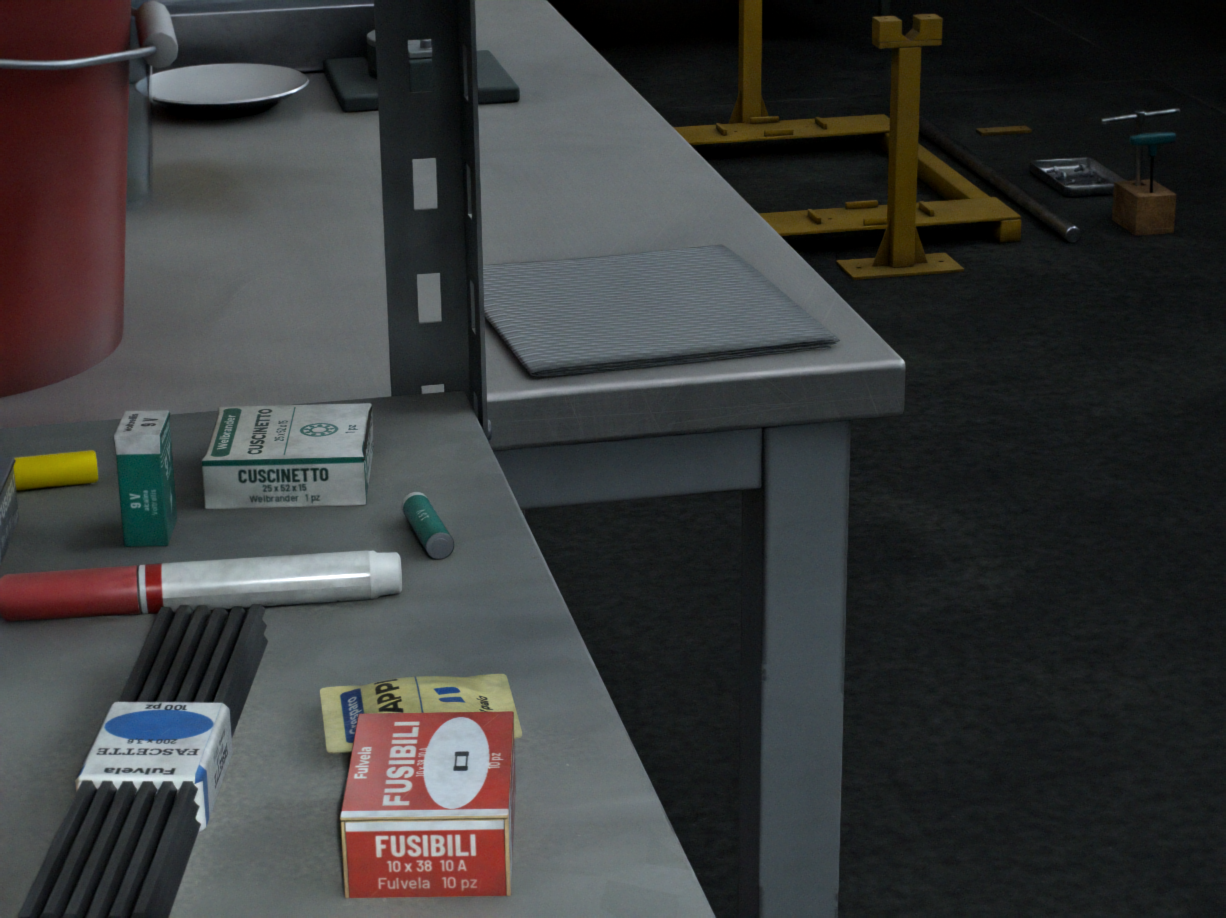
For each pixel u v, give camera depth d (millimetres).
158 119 1719
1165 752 2712
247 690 811
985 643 2969
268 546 930
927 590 3111
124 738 750
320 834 733
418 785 706
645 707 2824
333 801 751
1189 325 4060
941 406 3720
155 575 869
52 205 1182
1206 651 2942
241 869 715
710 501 3386
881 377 1239
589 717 800
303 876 711
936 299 4199
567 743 784
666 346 1247
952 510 3348
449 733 735
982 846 2531
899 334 4031
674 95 5587
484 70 1794
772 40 6118
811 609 1297
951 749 2724
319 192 1539
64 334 1215
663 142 1645
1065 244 4490
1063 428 3630
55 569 912
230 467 958
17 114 1150
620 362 1228
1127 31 6186
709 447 1255
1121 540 3249
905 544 3244
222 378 1224
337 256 1413
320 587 875
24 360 1201
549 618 869
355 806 695
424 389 1206
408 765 717
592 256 1408
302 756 777
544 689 819
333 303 1333
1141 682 2869
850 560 3198
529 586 895
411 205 1057
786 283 1358
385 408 1066
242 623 841
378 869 696
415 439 1032
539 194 1529
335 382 1217
